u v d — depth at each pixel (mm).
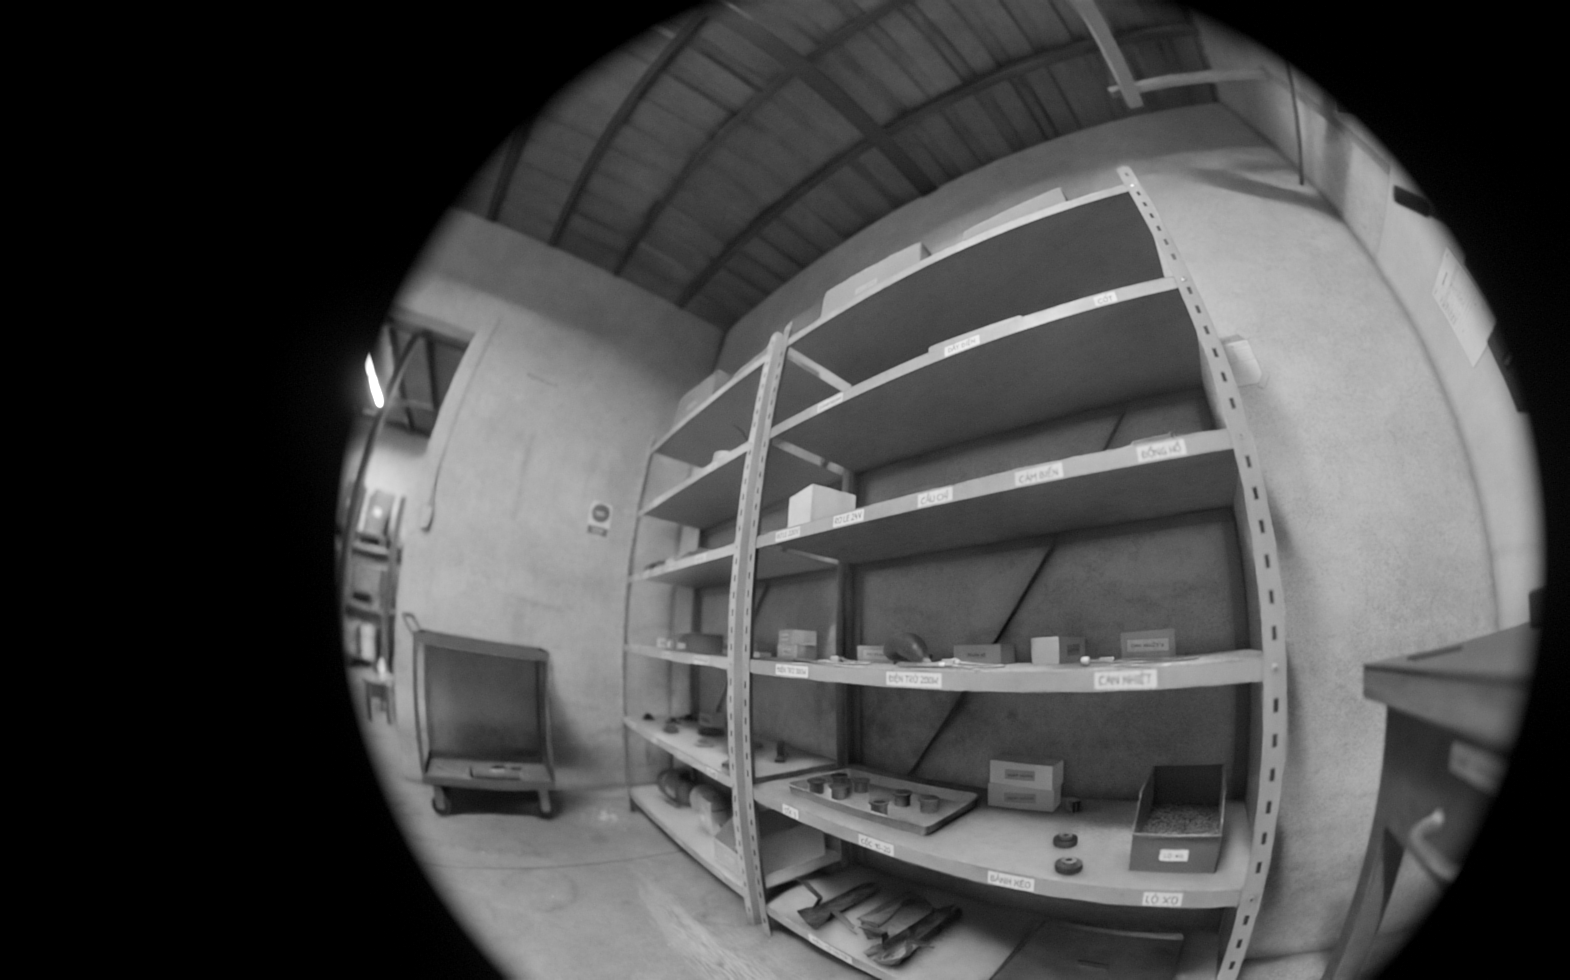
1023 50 962
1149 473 729
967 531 1115
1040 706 1086
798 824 1411
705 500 1784
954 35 900
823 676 908
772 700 1682
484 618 1339
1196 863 490
